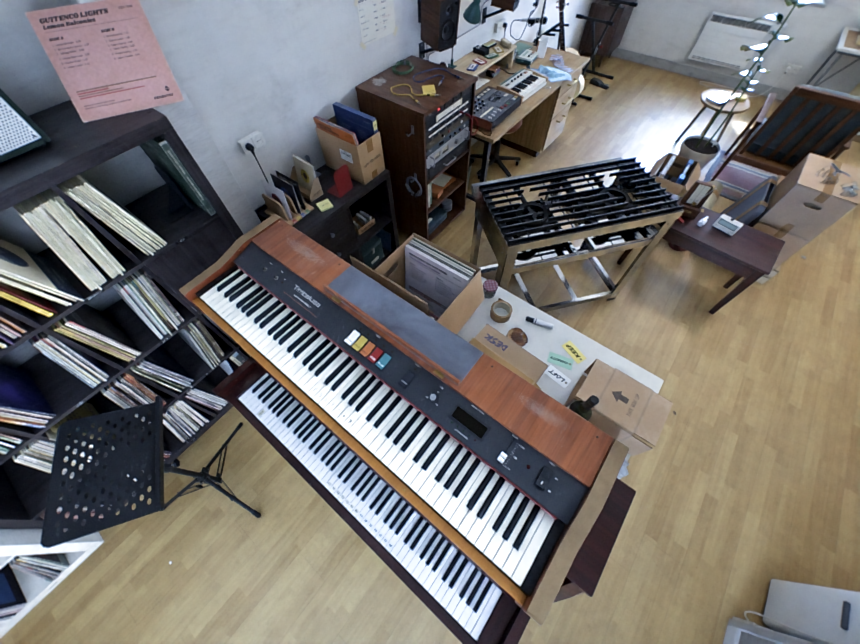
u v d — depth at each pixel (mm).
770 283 2576
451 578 1102
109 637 1579
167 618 1611
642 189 2036
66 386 1426
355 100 2177
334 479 1265
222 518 1826
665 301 2509
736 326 2385
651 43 4349
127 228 1245
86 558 1743
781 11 3556
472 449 834
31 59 1107
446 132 2194
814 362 2230
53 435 1389
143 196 1512
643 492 1850
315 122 1962
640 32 4344
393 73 2167
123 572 1709
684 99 4030
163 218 1425
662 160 3003
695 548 1712
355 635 1565
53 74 1159
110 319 1572
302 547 1749
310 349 1013
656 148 3522
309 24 1721
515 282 2632
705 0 3828
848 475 1873
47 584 1649
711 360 2252
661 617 1576
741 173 3268
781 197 2169
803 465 1904
